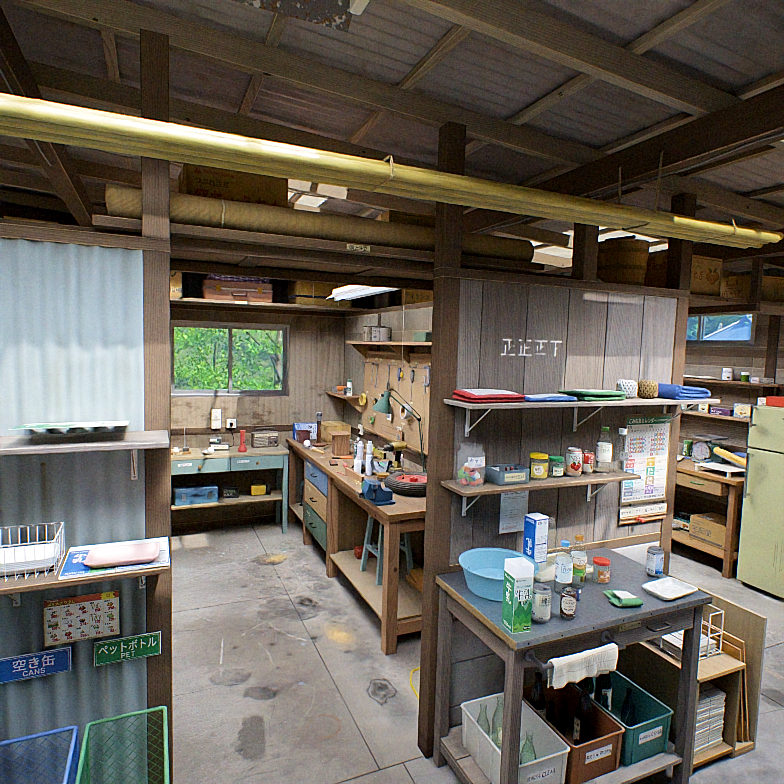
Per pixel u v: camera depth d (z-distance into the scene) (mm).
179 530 4975
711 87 1862
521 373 2335
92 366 1681
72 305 1639
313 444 4882
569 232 4043
